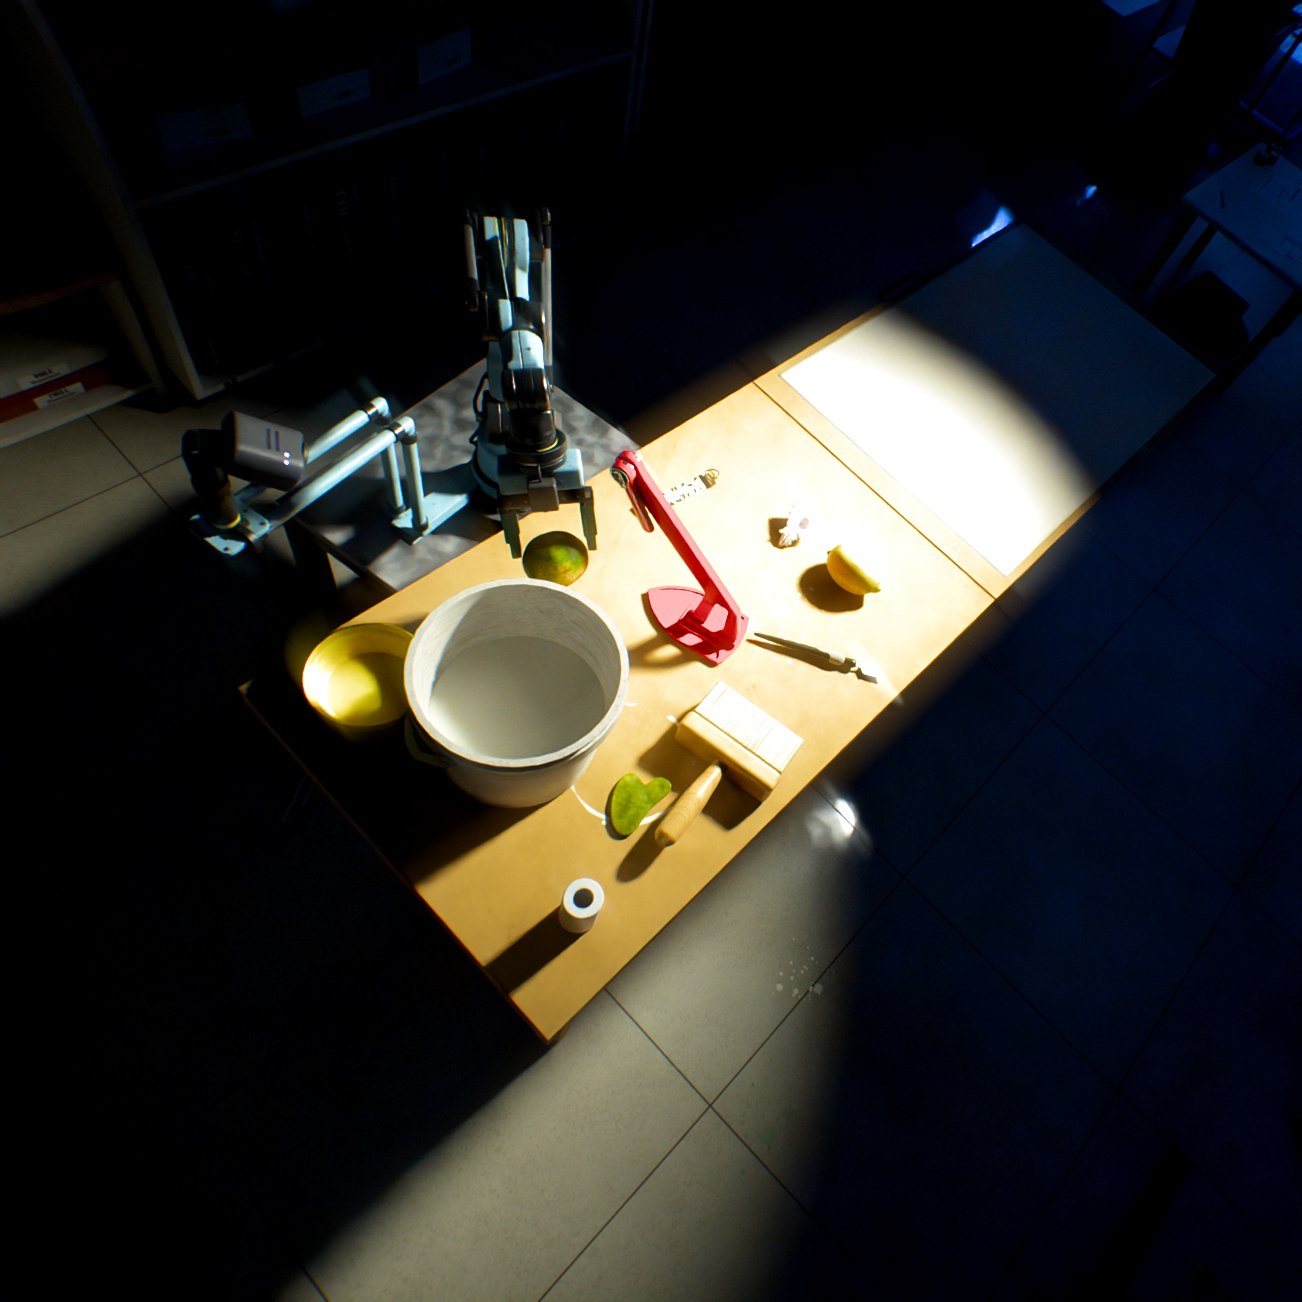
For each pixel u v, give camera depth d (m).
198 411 2.228
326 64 2.059
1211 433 3.172
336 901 1.786
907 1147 1.828
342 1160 1.590
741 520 1.482
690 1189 1.701
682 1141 1.735
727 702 1.265
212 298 2.114
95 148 1.641
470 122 2.277
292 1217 1.537
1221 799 2.432
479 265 2.560
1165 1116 1.987
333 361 2.399
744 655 1.360
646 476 1.172
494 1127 1.671
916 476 1.629
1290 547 2.987
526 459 1.103
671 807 1.218
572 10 2.399
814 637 1.407
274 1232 1.523
